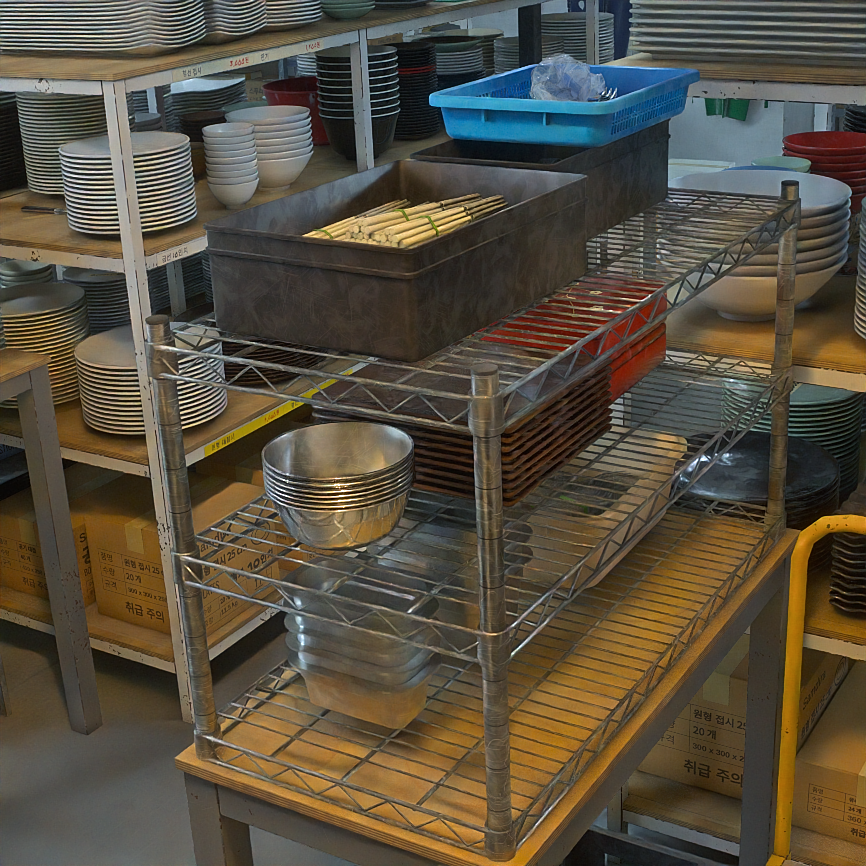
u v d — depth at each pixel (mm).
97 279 3419
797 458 2481
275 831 1633
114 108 2648
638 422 1880
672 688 1770
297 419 3941
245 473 3414
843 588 2258
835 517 1732
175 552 1573
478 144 1906
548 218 1542
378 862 1560
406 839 1516
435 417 1630
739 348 2163
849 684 2651
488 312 1474
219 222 1489
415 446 1672
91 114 3154
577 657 1846
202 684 1631
